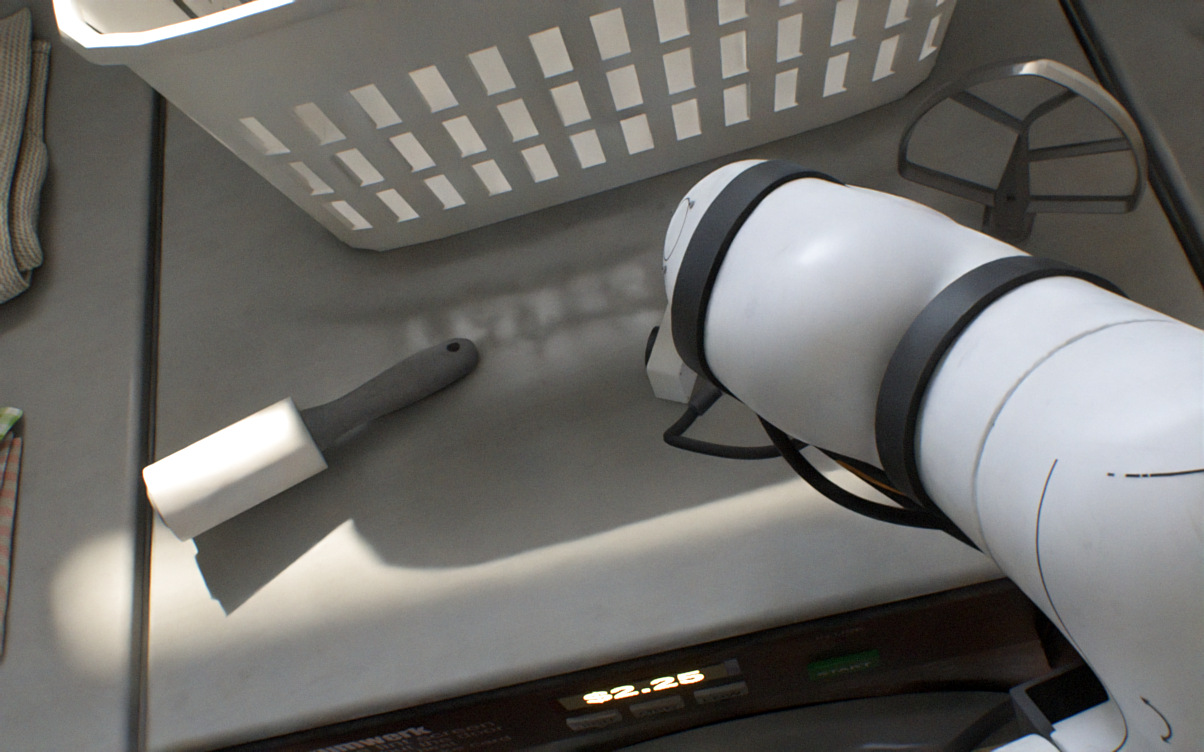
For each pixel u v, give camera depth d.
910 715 0.851
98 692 0.729
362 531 0.742
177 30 0.599
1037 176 0.756
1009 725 0.899
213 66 0.633
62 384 0.849
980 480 0.290
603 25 0.891
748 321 0.357
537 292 0.797
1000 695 0.902
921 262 0.343
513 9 0.639
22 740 0.725
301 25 0.616
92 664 0.739
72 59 1.013
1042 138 0.768
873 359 0.339
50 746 0.719
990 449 0.286
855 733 0.840
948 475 0.309
